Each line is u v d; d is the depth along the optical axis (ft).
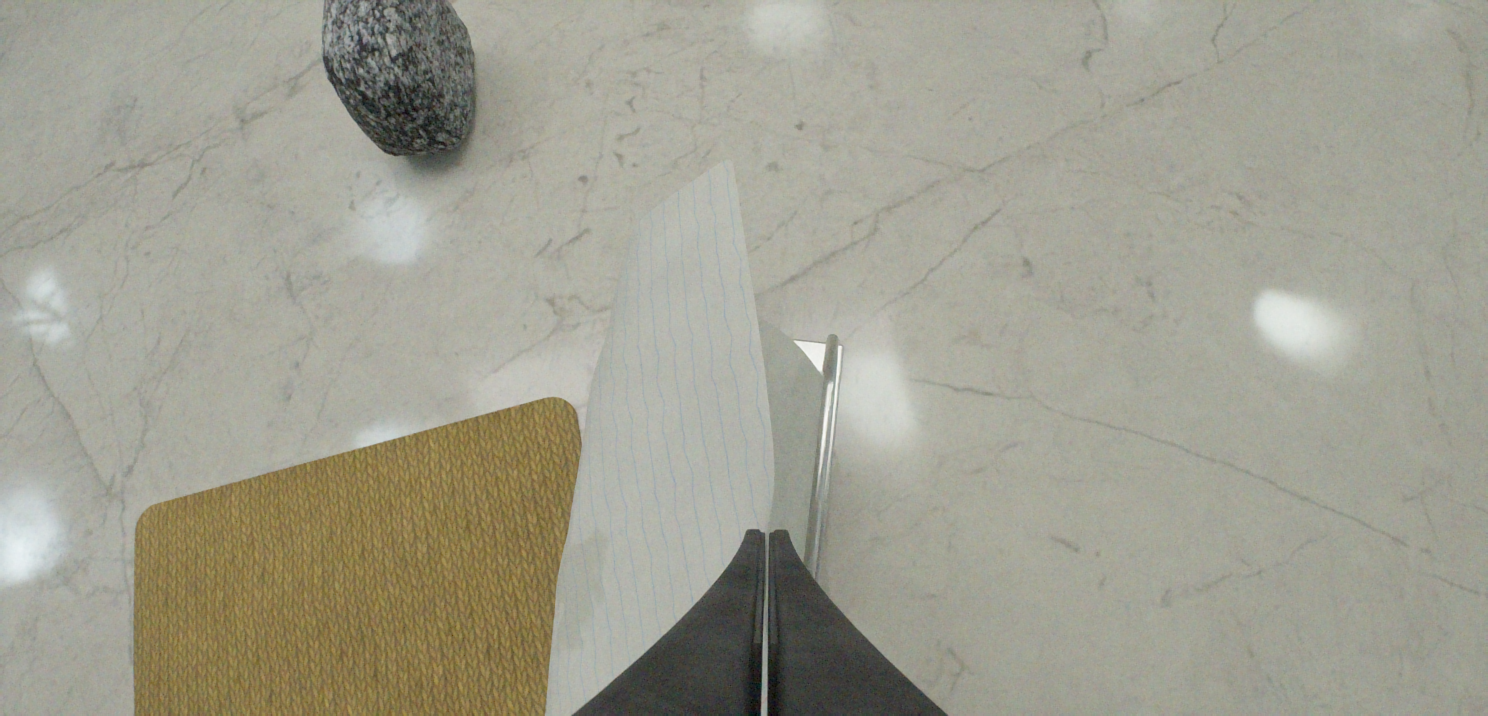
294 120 1.284
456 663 0.947
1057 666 0.907
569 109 1.238
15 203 1.282
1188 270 1.071
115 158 1.295
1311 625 0.896
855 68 1.227
